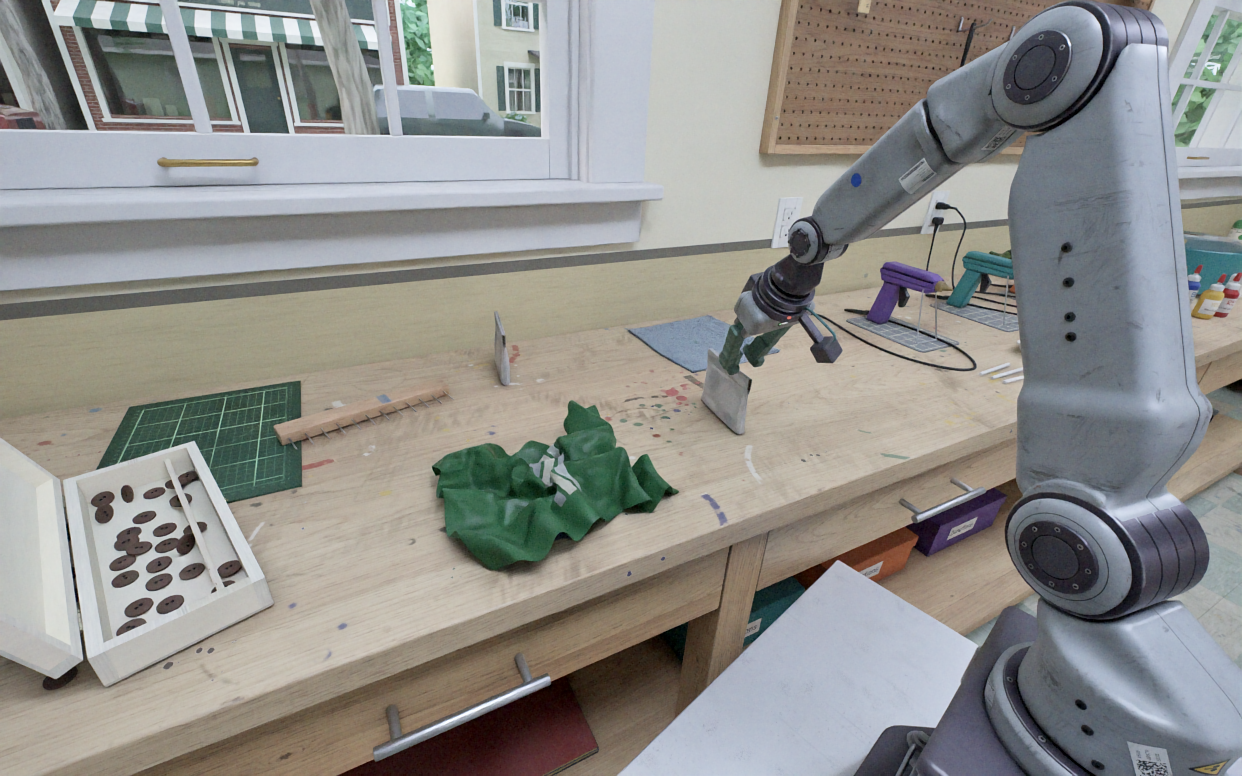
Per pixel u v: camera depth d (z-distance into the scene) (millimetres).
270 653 453
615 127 974
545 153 1004
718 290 1271
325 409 807
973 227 1623
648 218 1104
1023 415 360
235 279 823
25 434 720
